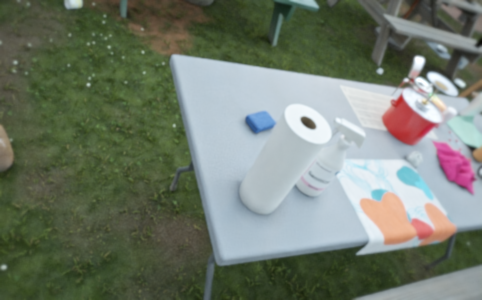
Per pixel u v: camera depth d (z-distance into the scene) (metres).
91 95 1.949
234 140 1.030
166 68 2.370
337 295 1.684
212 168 0.925
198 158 0.933
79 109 1.851
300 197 0.975
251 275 1.584
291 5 2.856
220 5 3.345
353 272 1.813
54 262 1.315
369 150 1.266
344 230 0.954
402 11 5.809
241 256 0.788
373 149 1.280
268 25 3.451
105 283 1.320
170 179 1.770
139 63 2.297
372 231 0.991
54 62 2.012
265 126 1.087
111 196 1.585
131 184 1.642
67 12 2.368
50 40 2.085
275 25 3.151
